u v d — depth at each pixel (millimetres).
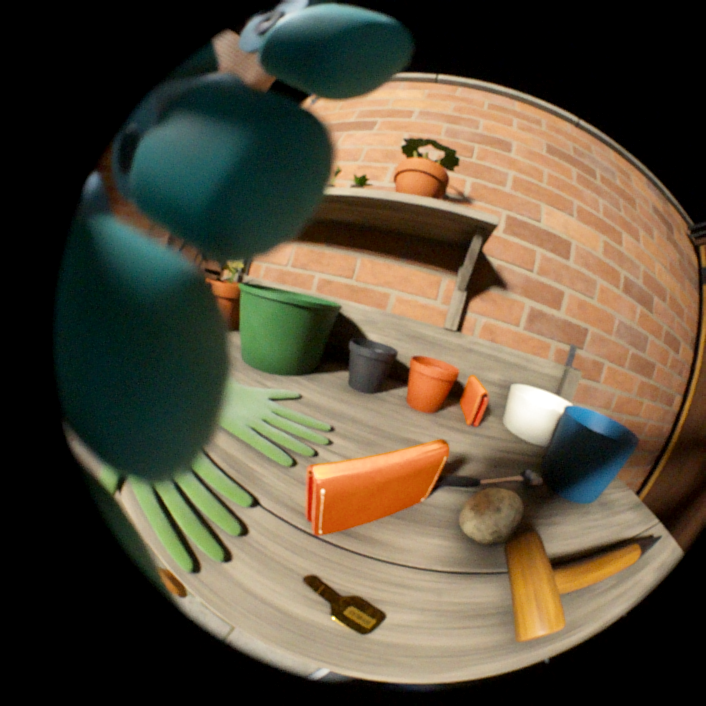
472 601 61
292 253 565
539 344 495
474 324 514
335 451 210
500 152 455
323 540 103
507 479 200
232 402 207
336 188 347
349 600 56
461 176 483
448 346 496
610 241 429
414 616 50
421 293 525
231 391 225
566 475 184
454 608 57
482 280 503
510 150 447
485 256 498
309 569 72
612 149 354
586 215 434
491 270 499
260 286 412
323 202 396
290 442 187
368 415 313
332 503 101
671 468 269
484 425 374
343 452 212
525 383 477
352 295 549
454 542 121
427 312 527
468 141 463
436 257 512
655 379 425
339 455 204
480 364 489
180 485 73
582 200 430
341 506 106
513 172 459
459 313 480
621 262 428
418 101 461
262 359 320
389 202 350
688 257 323
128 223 478
